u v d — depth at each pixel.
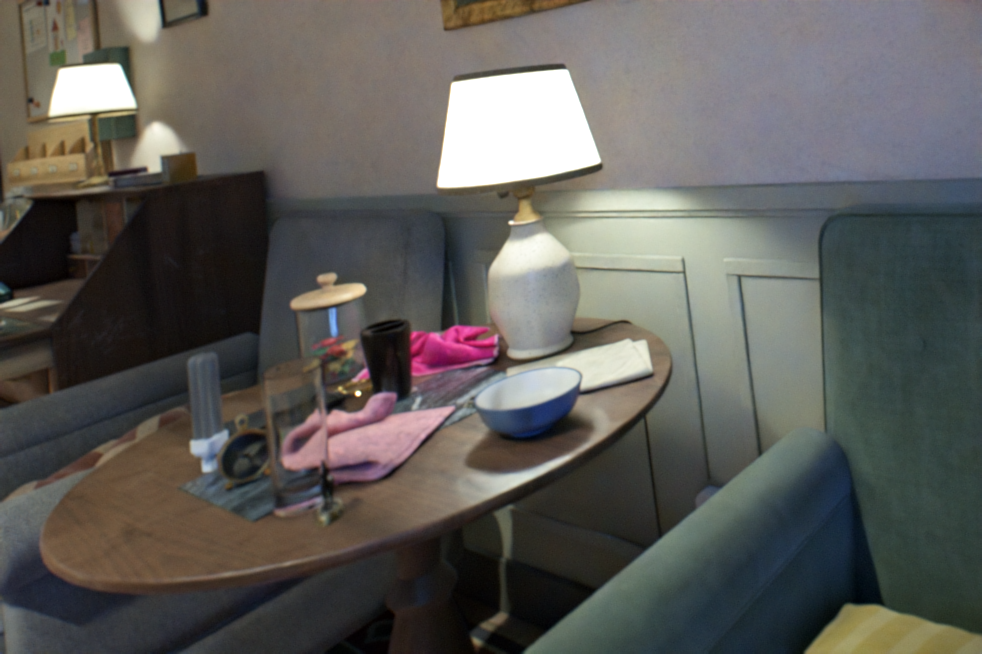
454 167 1.292
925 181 1.245
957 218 1.077
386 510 0.882
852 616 0.895
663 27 1.550
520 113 1.300
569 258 1.383
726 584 0.863
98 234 2.631
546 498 1.782
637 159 1.598
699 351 1.525
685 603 0.821
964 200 1.208
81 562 0.852
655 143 1.571
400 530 0.836
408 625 1.142
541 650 0.742
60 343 1.983
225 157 2.607
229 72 2.572
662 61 1.554
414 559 1.153
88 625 1.243
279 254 2.044
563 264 1.361
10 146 3.880
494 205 1.826
